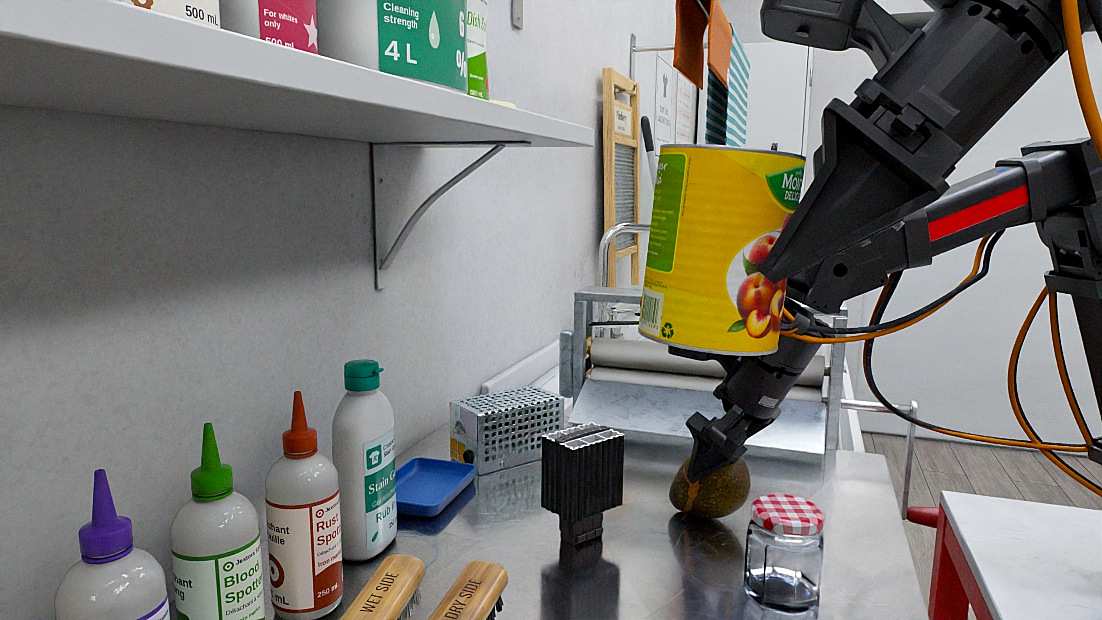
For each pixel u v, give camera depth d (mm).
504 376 1262
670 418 1018
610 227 1666
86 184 529
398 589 567
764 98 3052
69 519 534
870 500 840
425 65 605
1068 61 3209
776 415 781
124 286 564
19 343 491
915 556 2495
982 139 3366
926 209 651
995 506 885
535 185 1391
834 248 331
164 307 601
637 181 2010
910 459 990
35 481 508
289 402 757
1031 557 763
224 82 353
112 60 291
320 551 588
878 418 3712
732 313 356
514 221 1303
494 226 1222
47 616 523
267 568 679
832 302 656
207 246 640
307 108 473
